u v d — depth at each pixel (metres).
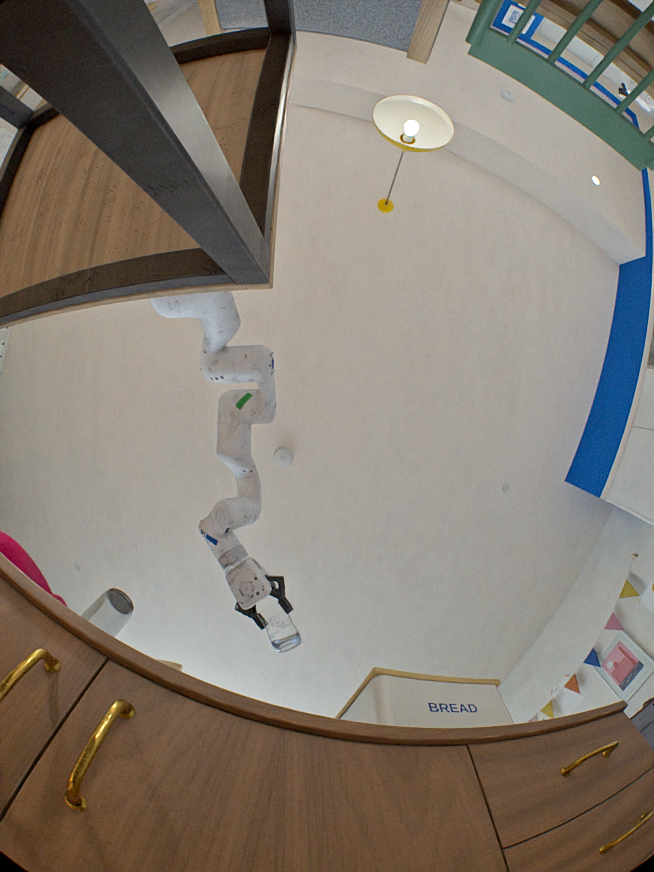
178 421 1.869
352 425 1.872
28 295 0.194
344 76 1.257
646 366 1.420
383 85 1.269
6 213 0.198
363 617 2.056
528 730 0.281
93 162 0.197
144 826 0.084
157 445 1.890
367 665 2.129
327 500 1.933
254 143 0.181
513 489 1.928
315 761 0.223
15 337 1.774
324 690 2.176
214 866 0.068
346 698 2.194
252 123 0.177
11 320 0.218
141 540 1.984
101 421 1.869
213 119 0.195
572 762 0.204
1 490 1.957
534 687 1.823
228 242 0.143
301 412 1.862
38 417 1.865
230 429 0.747
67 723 0.143
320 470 1.908
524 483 1.923
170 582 2.029
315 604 2.039
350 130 1.599
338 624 2.065
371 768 0.225
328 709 2.219
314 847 0.114
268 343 1.808
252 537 1.969
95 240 0.211
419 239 1.718
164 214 0.210
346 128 1.597
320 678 2.152
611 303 1.742
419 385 1.840
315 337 1.804
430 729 0.286
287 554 1.984
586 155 1.288
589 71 0.998
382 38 0.261
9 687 0.115
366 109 1.467
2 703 0.108
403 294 1.768
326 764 0.222
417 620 2.065
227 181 0.108
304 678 2.153
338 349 1.813
